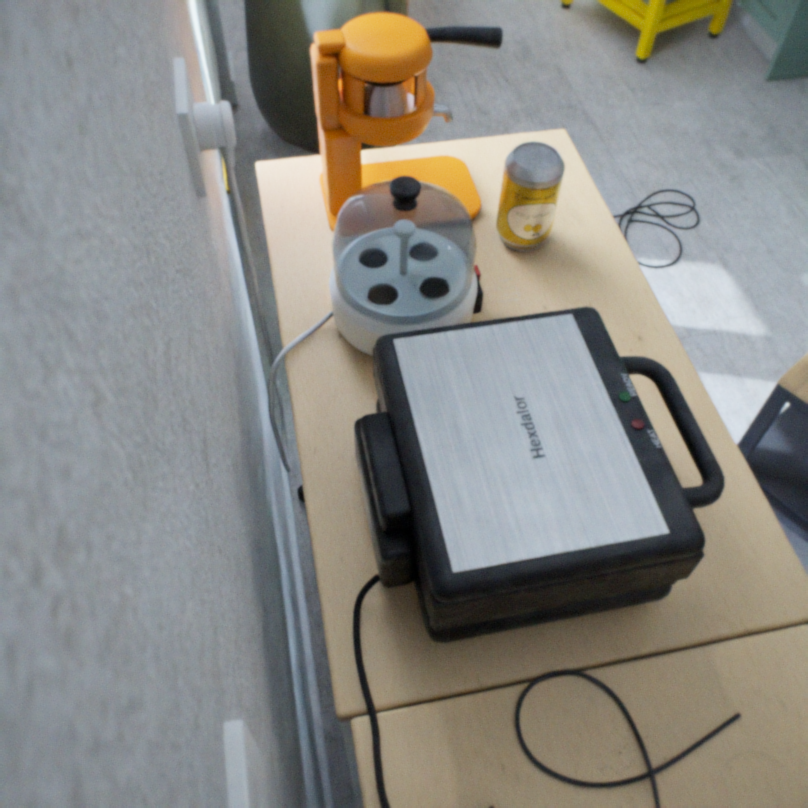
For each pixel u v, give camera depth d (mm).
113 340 264
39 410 178
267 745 551
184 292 477
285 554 1259
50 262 205
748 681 629
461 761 589
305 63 2086
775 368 1945
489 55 2778
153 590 267
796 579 683
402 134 836
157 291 374
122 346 277
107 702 196
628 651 642
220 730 360
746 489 736
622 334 849
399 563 616
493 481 594
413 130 840
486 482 594
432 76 2691
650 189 2351
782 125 2560
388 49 780
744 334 2010
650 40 2696
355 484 731
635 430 627
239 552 563
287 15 2002
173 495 333
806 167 2430
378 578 652
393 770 585
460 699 617
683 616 660
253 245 2171
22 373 171
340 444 757
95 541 207
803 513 1532
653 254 2182
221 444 554
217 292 720
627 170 2403
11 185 183
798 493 1559
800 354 1974
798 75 2718
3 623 141
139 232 349
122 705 208
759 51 2830
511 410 634
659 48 2829
